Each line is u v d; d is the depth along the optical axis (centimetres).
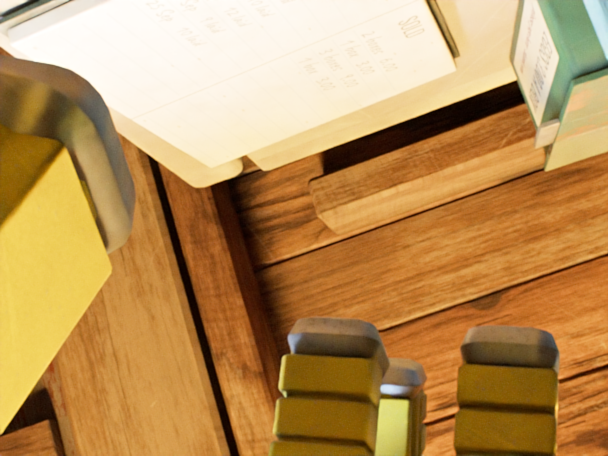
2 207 6.6
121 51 61.2
